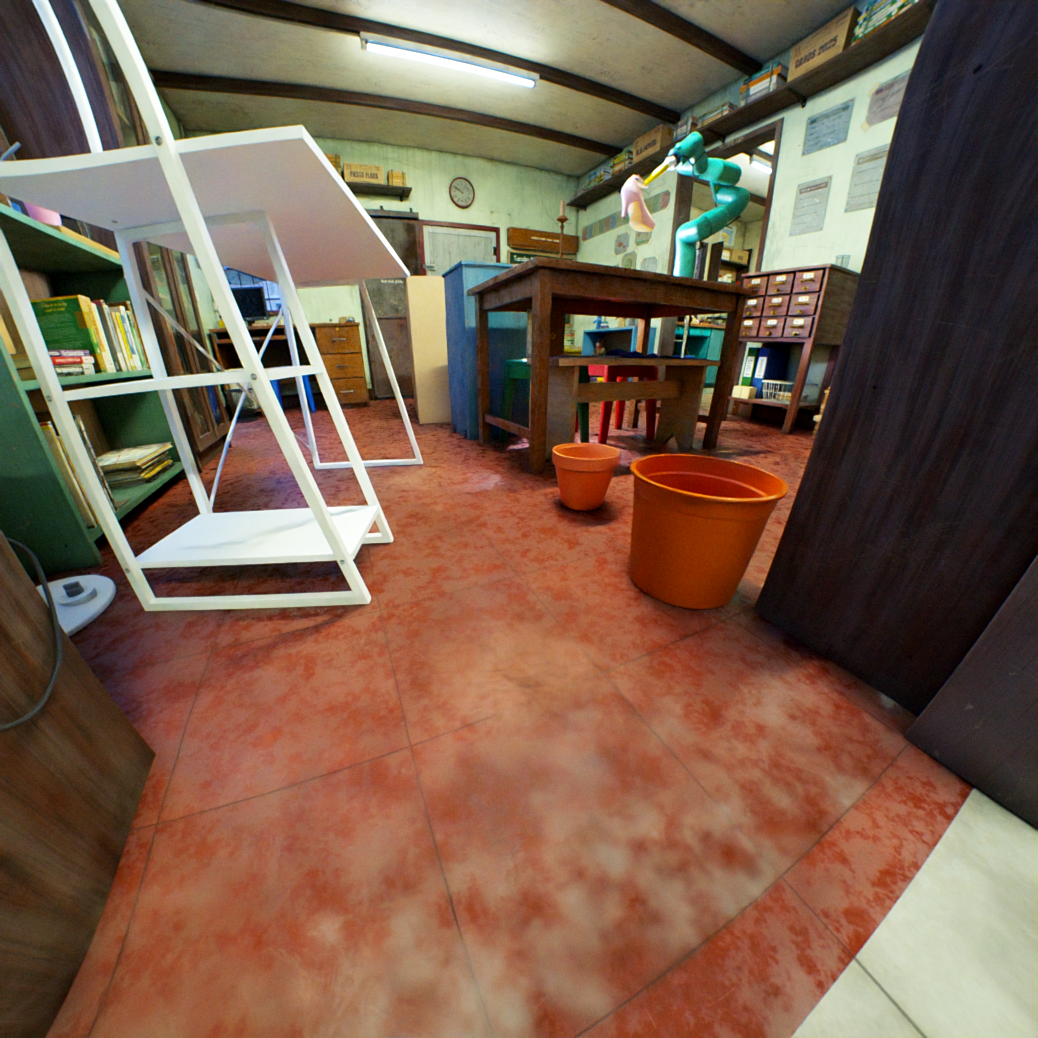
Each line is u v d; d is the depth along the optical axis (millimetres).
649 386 1644
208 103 2219
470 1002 236
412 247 3516
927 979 224
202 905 280
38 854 228
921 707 430
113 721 355
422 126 2840
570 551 888
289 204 598
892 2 1347
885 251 384
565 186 3852
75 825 267
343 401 3334
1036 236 276
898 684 455
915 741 398
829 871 297
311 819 361
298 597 695
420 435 2171
